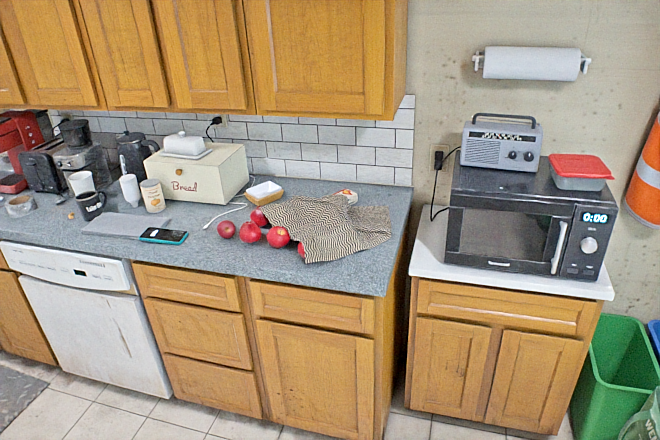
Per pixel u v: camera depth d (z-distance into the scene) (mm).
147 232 1596
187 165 1724
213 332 1673
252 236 1491
